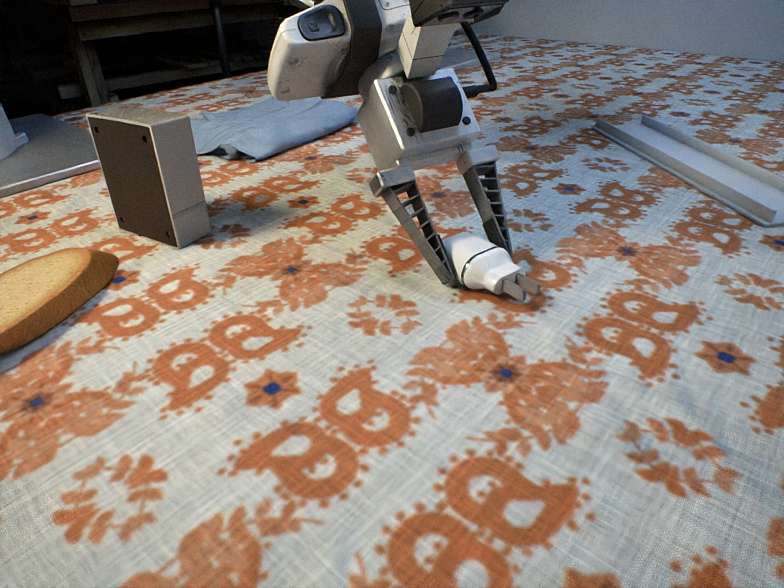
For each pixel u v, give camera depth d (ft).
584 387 0.917
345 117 2.281
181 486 0.765
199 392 0.932
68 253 1.250
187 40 10.468
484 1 0.944
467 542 0.681
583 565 0.649
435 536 0.690
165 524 0.712
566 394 0.904
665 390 0.904
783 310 1.091
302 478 0.773
